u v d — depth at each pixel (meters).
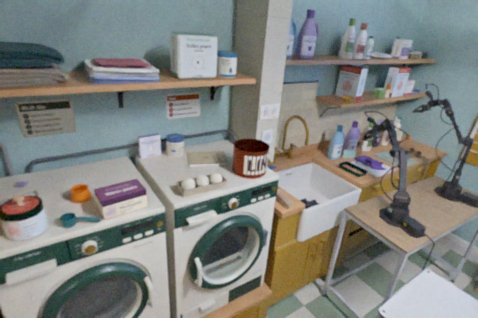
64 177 1.415
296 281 2.220
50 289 1.140
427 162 2.715
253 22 1.641
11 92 1.054
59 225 1.116
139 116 1.672
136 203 1.225
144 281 1.330
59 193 1.297
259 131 1.828
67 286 1.138
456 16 2.624
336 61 2.041
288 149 2.486
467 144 2.104
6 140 1.367
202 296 1.681
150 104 1.681
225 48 1.805
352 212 1.980
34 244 1.027
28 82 1.111
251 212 1.632
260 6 1.569
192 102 1.818
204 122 1.929
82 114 1.503
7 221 0.990
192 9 1.604
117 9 1.409
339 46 2.357
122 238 1.219
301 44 1.891
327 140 2.748
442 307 1.283
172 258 1.477
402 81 2.655
